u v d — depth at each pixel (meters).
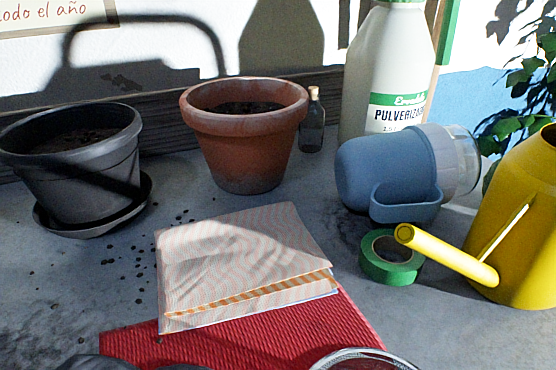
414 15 0.413
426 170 0.355
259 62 0.570
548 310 0.290
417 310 0.293
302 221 0.396
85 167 0.322
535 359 0.253
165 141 0.526
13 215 0.407
